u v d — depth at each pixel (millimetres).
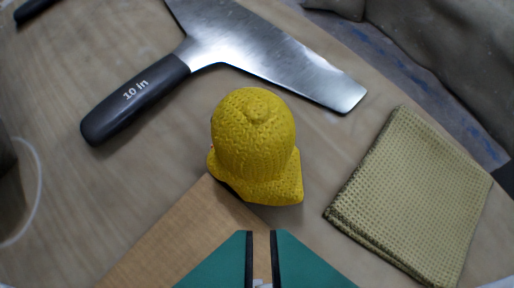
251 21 293
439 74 1244
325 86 261
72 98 256
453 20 1026
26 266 190
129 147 237
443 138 234
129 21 298
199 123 247
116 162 231
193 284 81
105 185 223
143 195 221
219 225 209
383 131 243
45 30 298
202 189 220
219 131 173
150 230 206
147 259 197
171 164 232
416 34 1219
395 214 215
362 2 1295
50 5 319
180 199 216
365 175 226
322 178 230
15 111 250
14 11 294
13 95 259
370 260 204
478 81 1087
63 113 250
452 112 1214
